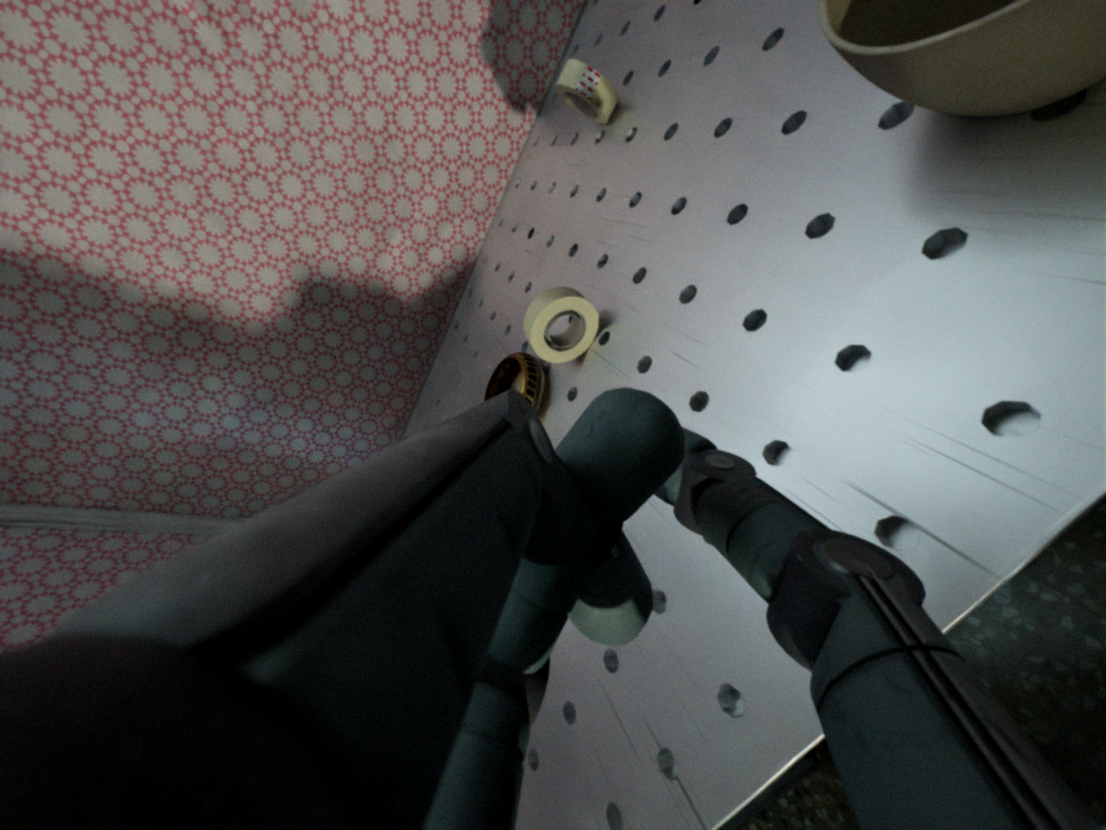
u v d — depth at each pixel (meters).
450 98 0.455
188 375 0.488
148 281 0.429
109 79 0.351
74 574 0.466
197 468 0.548
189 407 0.506
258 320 0.489
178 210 0.411
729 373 0.213
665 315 0.258
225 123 0.393
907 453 0.148
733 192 0.237
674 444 0.068
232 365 0.502
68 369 0.439
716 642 0.187
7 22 0.317
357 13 0.392
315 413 0.575
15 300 0.396
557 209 0.407
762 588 0.072
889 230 0.169
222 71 0.375
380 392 0.599
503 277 0.476
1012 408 0.137
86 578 0.468
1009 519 0.125
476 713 0.063
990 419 0.141
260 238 0.449
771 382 0.194
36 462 0.471
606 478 0.069
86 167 0.371
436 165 0.482
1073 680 0.525
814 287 0.188
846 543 0.067
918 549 0.140
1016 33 0.103
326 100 0.414
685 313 0.246
